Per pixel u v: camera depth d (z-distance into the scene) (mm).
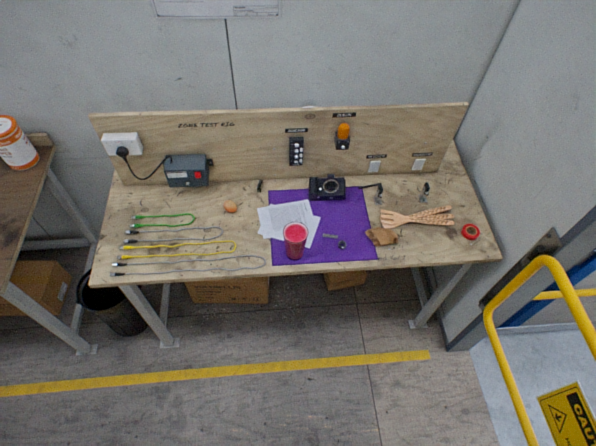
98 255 1461
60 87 1549
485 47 1572
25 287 2085
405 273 2440
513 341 2229
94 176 1962
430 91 1721
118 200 1603
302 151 1544
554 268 1260
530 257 1370
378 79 1646
